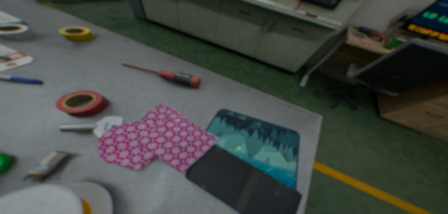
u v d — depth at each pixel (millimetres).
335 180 1037
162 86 300
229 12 1565
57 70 280
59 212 119
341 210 911
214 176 191
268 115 296
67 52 320
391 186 1081
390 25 1376
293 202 186
